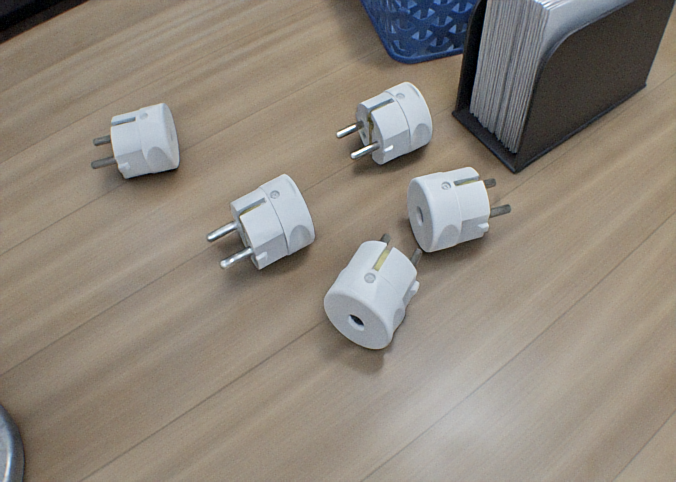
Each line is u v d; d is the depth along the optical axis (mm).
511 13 393
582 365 364
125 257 417
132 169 440
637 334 375
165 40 559
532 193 443
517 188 446
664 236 419
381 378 364
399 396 357
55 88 526
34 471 330
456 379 362
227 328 385
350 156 437
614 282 398
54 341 380
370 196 444
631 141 474
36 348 377
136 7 595
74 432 345
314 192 447
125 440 343
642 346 370
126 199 448
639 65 477
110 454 337
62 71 540
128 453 338
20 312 392
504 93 439
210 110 501
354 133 481
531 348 372
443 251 415
